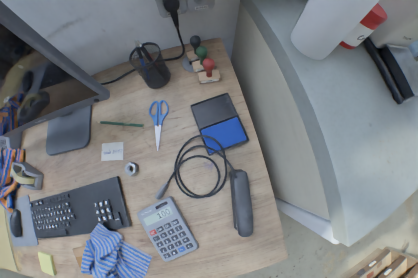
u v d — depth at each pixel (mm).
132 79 390
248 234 255
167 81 381
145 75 349
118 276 270
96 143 350
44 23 192
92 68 393
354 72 218
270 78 302
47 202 294
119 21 288
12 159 299
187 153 345
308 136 228
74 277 263
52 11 181
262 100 376
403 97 186
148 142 351
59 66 155
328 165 191
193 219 314
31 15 158
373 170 178
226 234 306
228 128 344
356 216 164
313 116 204
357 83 212
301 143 252
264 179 332
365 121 196
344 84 211
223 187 329
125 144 350
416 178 172
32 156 340
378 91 211
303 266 888
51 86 182
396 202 164
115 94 380
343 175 178
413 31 139
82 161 339
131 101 375
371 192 171
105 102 376
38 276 248
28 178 280
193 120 362
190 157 337
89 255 268
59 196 299
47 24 199
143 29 338
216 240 303
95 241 283
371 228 158
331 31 157
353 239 157
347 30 146
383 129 194
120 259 276
